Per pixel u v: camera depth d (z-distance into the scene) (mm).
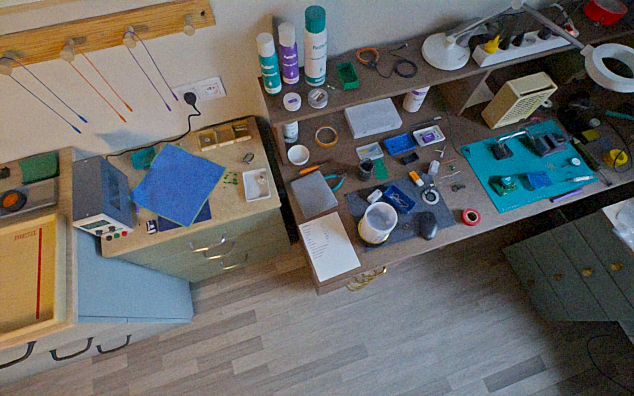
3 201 896
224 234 1080
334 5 849
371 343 1578
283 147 1023
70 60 676
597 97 1270
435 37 997
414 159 1143
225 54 877
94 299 889
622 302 1145
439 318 1628
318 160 1140
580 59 1236
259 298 1663
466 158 1145
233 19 792
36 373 1400
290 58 836
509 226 1838
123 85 862
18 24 652
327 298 1666
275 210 1060
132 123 996
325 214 1054
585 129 1189
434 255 1764
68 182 942
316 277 968
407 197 1051
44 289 806
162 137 1099
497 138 1070
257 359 1545
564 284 1376
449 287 1693
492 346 1575
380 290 1684
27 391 1484
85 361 1537
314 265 982
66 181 943
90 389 1489
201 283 1694
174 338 1582
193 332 1593
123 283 1057
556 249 1362
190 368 1527
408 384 1505
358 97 918
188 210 986
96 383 1499
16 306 788
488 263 1748
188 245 1095
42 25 667
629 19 1042
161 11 703
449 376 1520
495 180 1108
